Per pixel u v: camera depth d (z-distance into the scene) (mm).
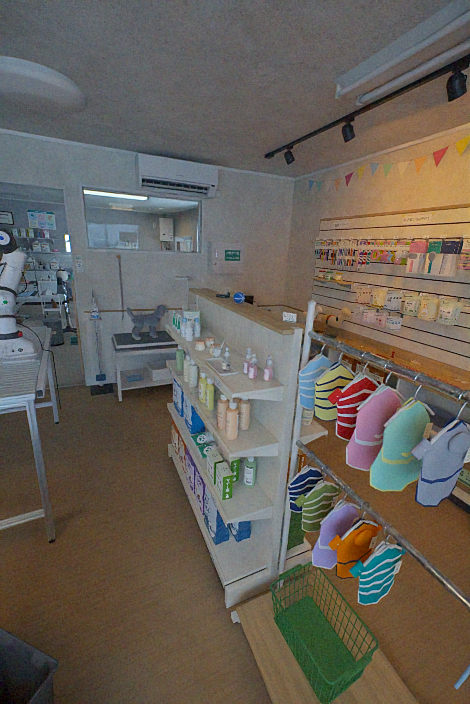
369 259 2933
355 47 1429
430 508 2112
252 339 1495
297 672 1192
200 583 1575
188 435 1948
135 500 2056
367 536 955
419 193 2531
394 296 2644
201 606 1478
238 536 1651
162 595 1516
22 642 913
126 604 1475
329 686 1158
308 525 1147
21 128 2698
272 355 1339
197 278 3813
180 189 3328
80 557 1680
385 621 1460
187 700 1185
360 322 3155
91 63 1657
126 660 1286
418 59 1414
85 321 3445
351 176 3123
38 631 1369
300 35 1365
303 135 2499
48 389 3521
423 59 1414
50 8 1295
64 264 8381
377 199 2885
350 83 1662
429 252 2392
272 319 1311
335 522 1031
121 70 1703
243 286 4094
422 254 2443
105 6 1262
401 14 1234
